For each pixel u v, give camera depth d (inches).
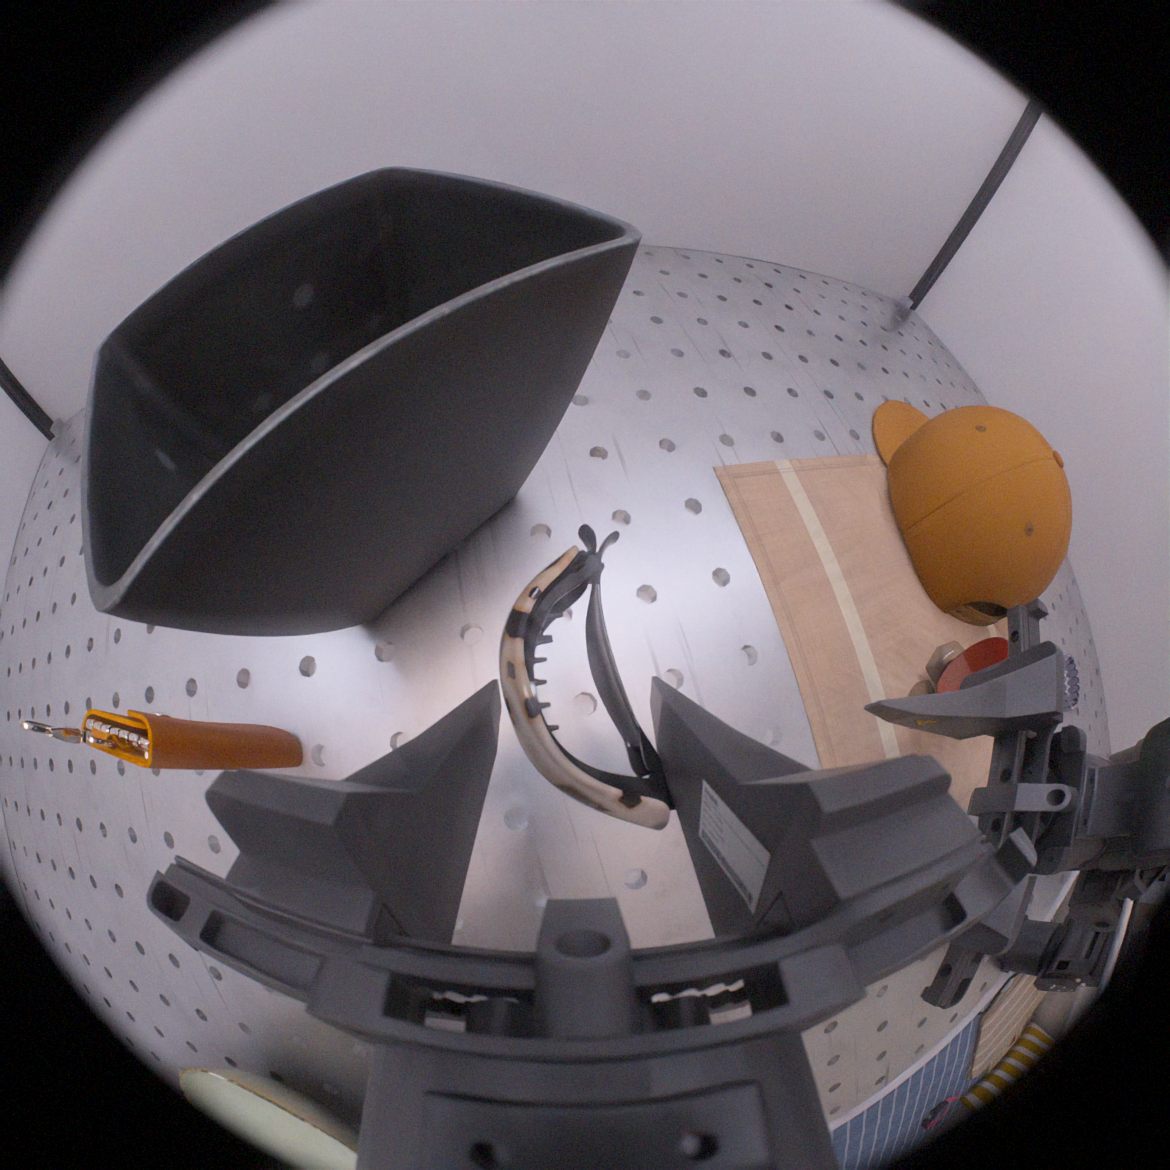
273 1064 3.10
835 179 11.99
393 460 4.26
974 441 8.31
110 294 6.28
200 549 2.54
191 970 3.82
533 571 9.36
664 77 7.55
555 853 7.24
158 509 3.66
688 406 11.88
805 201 13.62
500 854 7.09
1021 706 3.39
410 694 8.04
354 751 7.41
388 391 3.35
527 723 4.01
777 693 9.00
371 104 6.34
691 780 3.47
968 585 9.13
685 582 9.72
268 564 3.55
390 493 4.76
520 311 3.84
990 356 16.02
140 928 3.70
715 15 4.26
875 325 17.25
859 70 5.22
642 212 14.27
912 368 16.19
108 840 4.52
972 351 17.28
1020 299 11.77
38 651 5.51
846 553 10.69
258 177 6.87
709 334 13.59
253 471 2.63
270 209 8.47
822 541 10.70
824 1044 5.17
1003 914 2.04
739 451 11.48
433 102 7.21
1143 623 8.14
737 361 13.18
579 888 7.00
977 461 8.16
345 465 3.62
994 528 7.89
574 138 10.18
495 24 4.49
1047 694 3.11
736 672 9.08
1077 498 12.54
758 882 2.21
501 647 4.58
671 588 9.62
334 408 2.96
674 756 3.89
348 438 3.38
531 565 9.40
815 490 11.36
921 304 19.67
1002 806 3.30
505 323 3.84
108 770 5.41
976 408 8.90
